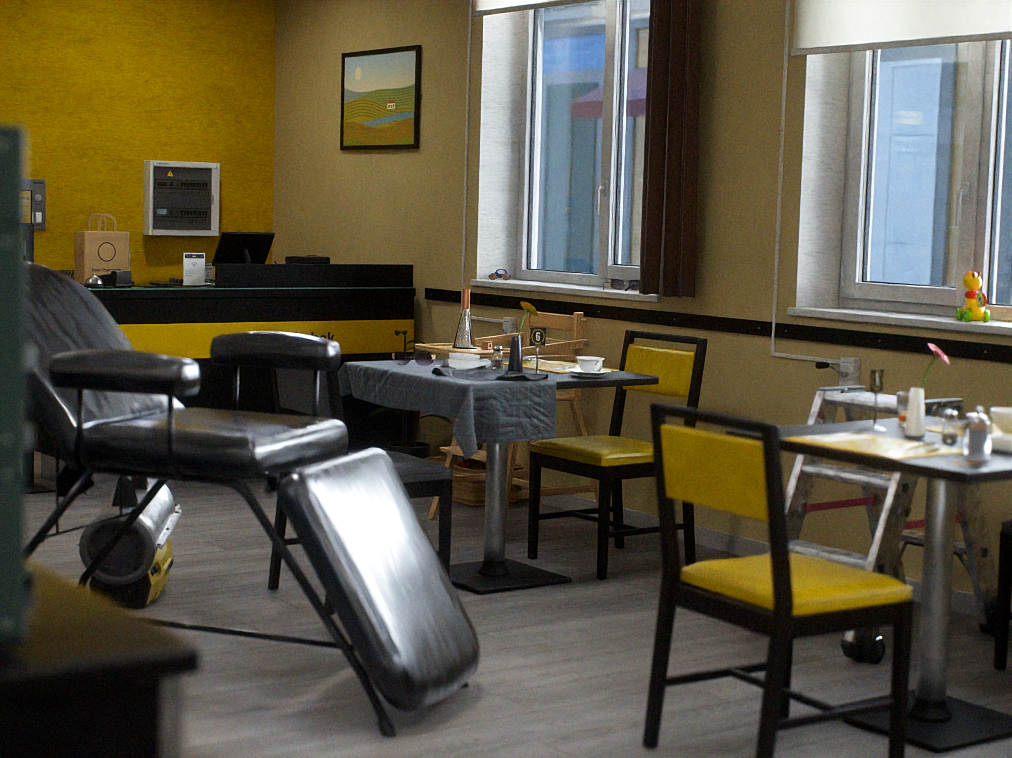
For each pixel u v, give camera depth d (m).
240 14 9.505
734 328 6.669
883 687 4.863
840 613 3.984
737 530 6.714
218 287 7.844
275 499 7.651
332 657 5.018
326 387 5.483
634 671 4.958
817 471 5.420
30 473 7.746
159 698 2.237
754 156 6.564
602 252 7.658
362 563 4.347
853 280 6.447
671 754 4.208
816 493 6.361
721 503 4.004
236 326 7.911
